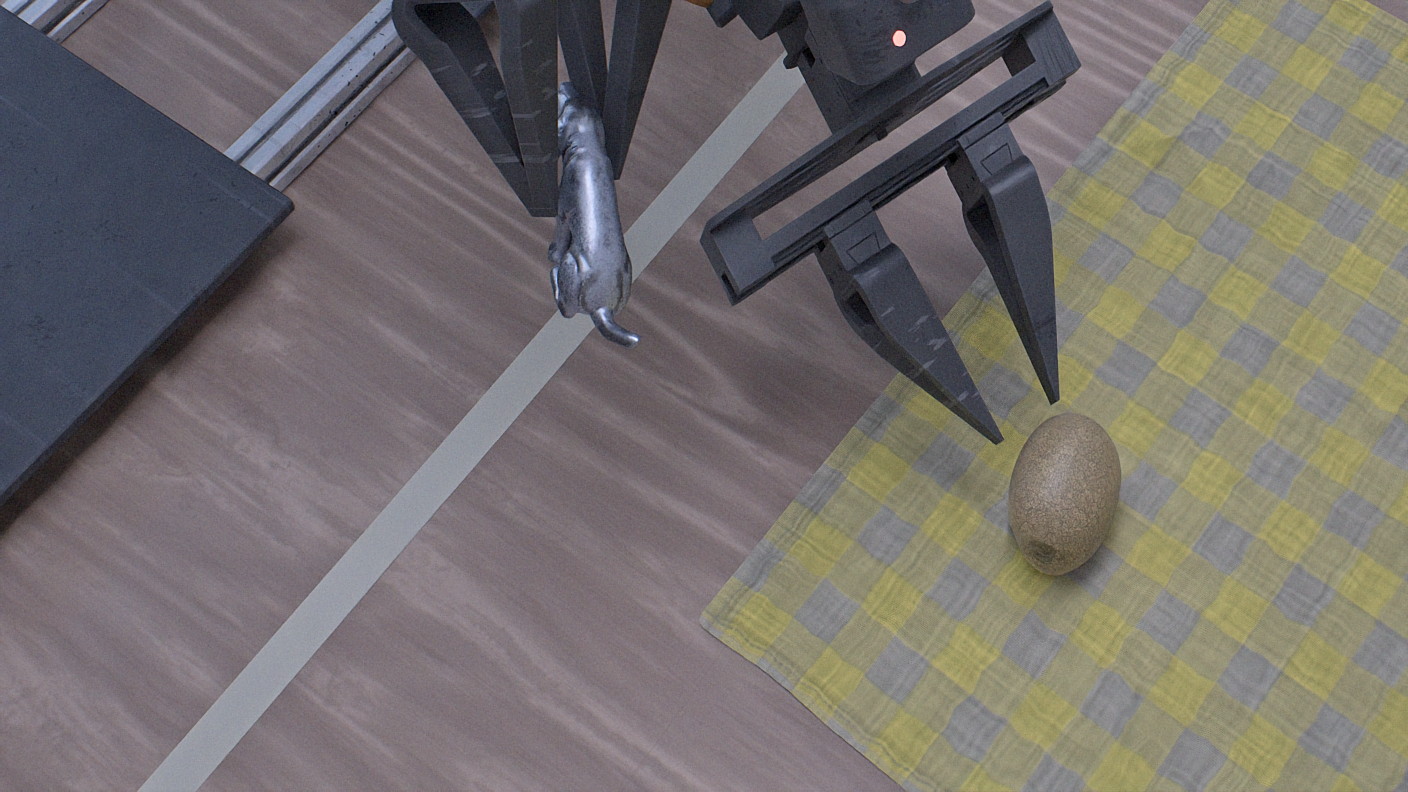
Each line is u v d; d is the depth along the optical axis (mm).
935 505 853
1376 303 902
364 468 874
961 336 900
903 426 875
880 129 824
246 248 909
